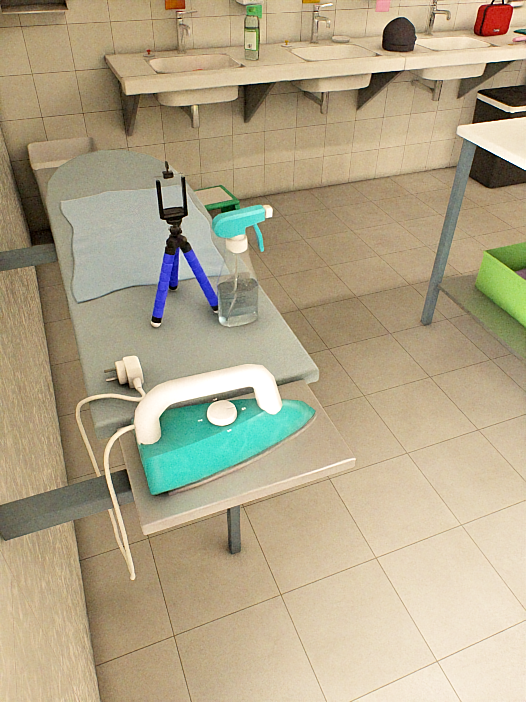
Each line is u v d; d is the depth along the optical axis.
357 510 1.742
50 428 1.674
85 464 1.865
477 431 2.005
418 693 1.347
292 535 1.671
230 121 3.153
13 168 2.877
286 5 2.898
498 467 1.880
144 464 0.697
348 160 3.593
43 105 2.756
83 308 1.022
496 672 1.386
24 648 0.708
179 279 1.097
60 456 1.776
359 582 1.561
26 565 0.843
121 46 2.729
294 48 2.897
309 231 3.159
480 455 1.919
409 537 1.672
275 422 0.763
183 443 0.710
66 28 2.601
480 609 1.507
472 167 3.736
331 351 2.340
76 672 1.071
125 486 0.763
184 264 1.144
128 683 1.355
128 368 0.841
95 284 1.082
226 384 0.698
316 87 2.787
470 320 2.524
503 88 3.544
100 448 1.919
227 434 0.729
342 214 3.330
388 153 3.675
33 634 0.778
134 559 1.604
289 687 1.353
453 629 1.465
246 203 3.428
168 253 0.926
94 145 2.838
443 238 2.224
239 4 2.812
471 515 1.734
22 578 0.794
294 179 3.529
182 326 0.984
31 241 3.024
